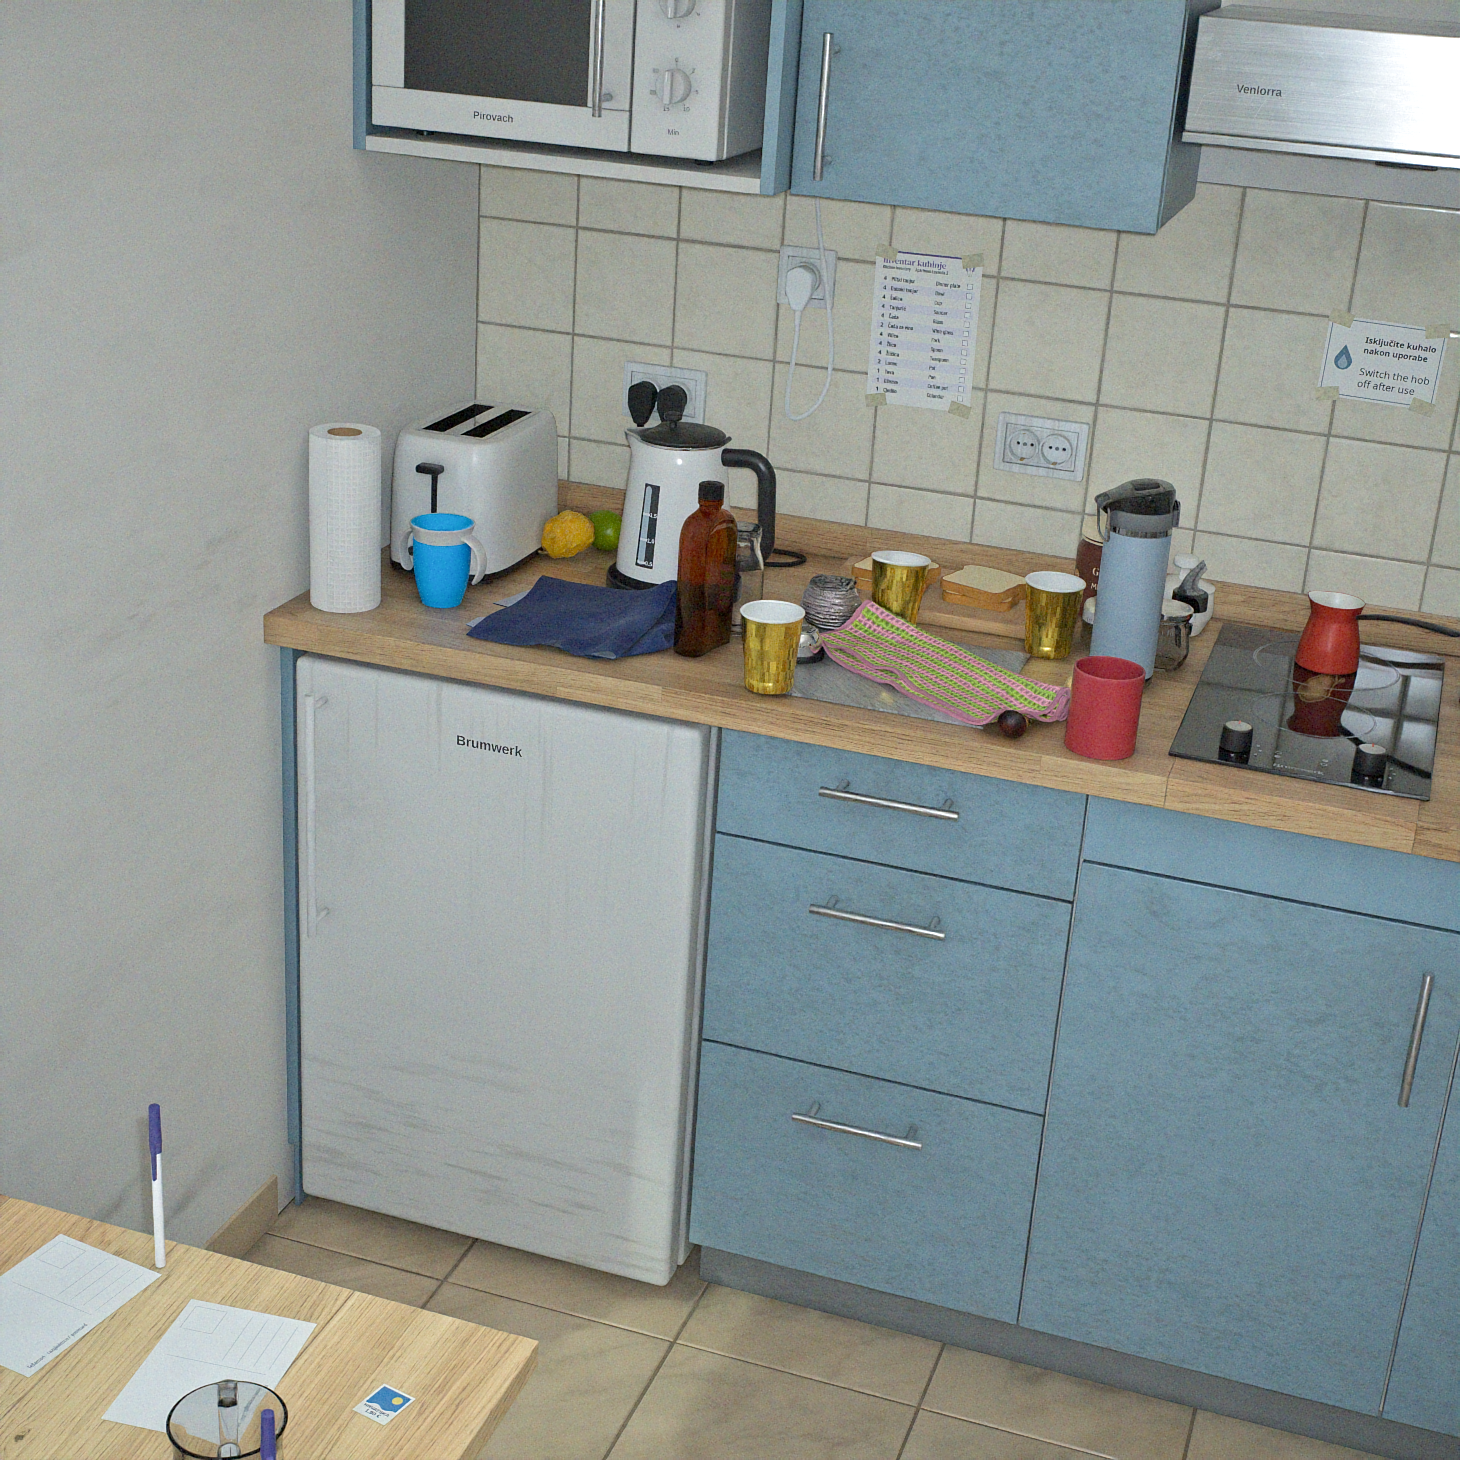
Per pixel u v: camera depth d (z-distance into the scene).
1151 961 2.584
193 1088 2.818
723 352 3.118
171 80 2.377
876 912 2.680
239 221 2.558
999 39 2.541
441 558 2.802
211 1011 2.828
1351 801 2.427
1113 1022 2.626
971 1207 2.777
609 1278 3.026
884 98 2.606
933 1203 2.793
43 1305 1.709
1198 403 2.926
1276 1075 2.581
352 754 2.817
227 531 2.655
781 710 2.585
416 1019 2.925
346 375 2.874
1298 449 2.904
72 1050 2.529
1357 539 2.918
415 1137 2.993
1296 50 2.461
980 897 2.628
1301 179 2.790
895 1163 2.792
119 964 2.593
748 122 2.727
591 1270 3.041
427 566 2.810
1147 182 2.541
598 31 2.587
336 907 2.906
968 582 2.935
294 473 2.788
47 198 2.206
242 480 2.668
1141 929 2.574
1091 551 2.924
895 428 3.073
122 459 2.415
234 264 2.564
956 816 2.554
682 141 2.644
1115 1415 2.823
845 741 2.572
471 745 2.754
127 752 2.529
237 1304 1.726
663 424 2.906
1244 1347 2.717
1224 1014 2.576
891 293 3.010
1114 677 2.537
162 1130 2.761
